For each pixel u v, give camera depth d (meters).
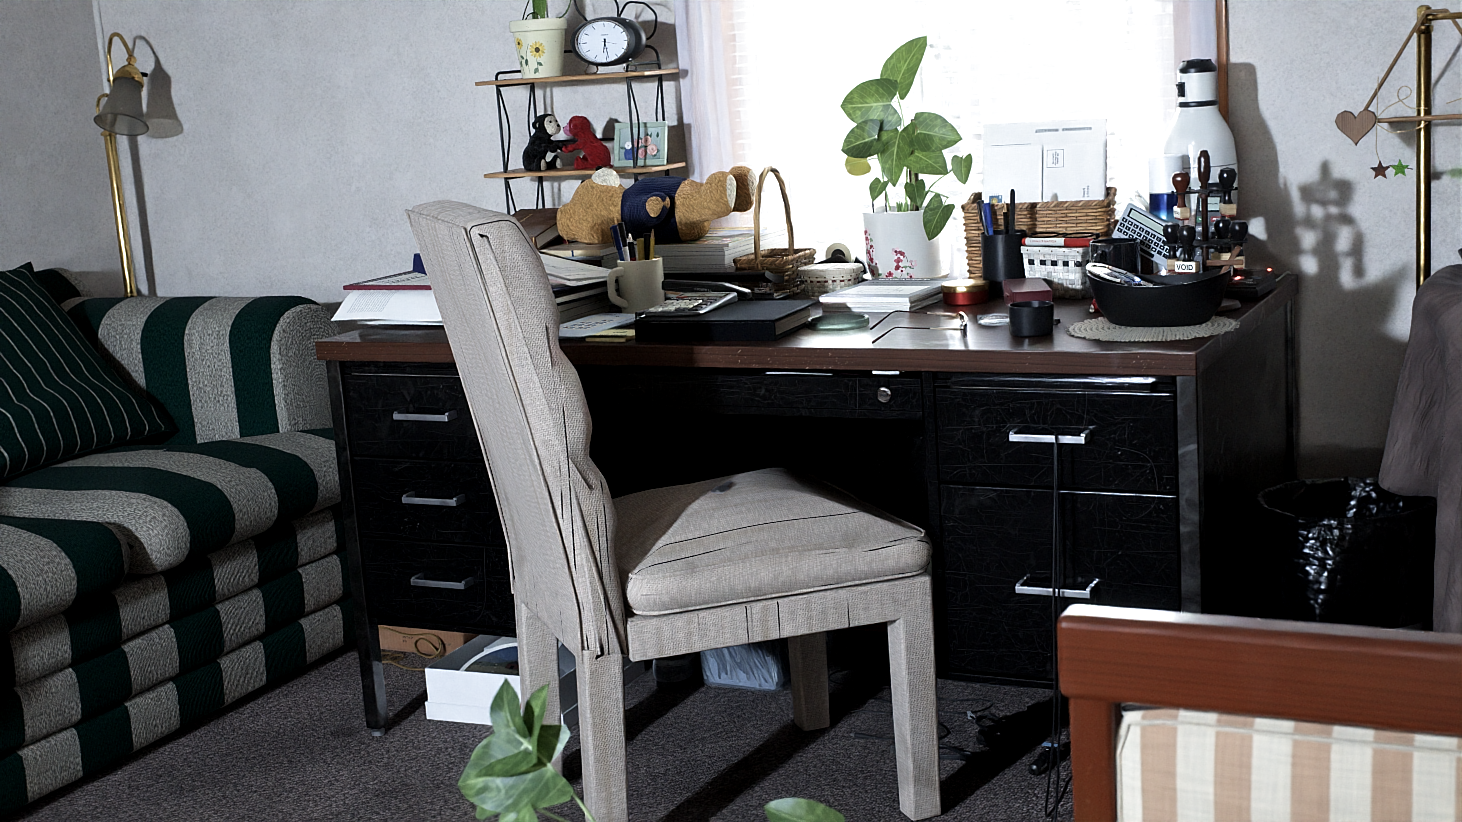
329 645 3.816
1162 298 2.752
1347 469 3.328
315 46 4.145
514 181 3.985
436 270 2.823
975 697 3.393
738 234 3.526
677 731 3.329
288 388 3.808
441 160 4.057
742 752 3.210
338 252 4.232
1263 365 3.045
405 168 4.104
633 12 3.777
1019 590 2.756
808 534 2.790
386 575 3.325
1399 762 1.081
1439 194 3.168
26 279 3.922
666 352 2.952
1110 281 2.793
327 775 3.240
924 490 3.604
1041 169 3.342
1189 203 3.131
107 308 4.019
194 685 3.469
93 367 3.830
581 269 3.309
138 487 3.415
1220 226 2.932
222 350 3.831
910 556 2.785
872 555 2.770
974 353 2.721
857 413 2.853
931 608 2.823
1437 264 3.192
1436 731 1.065
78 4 4.356
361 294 3.336
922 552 2.793
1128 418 2.661
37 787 3.149
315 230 4.249
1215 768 1.129
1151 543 2.683
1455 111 3.131
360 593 3.355
